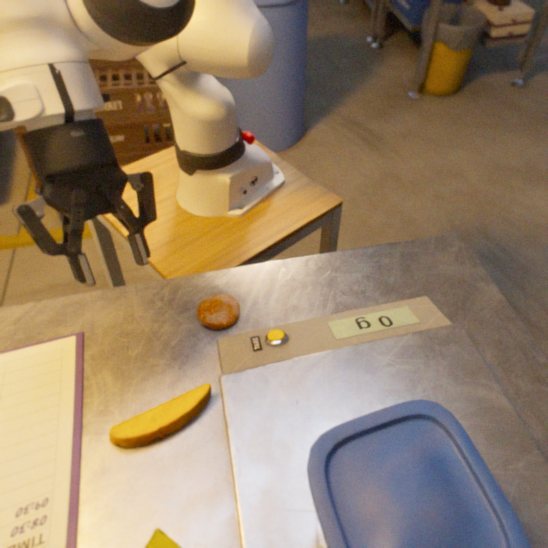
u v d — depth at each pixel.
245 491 0.529
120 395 0.662
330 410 0.592
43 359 0.690
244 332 0.735
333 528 0.389
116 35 0.505
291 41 2.231
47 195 0.536
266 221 1.004
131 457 0.610
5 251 2.007
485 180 2.489
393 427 0.451
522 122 2.890
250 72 0.800
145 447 0.618
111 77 2.124
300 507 0.521
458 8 3.001
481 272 0.845
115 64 2.168
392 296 0.797
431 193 2.396
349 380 0.620
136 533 0.559
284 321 0.752
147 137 2.032
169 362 0.696
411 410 0.455
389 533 0.394
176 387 0.671
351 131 2.748
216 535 0.559
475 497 0.417
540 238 2.211
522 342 0.751
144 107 1.900
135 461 0.607
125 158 2.015
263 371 0.622
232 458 0.550
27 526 0.560
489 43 2.944
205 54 0.787
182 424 0.632
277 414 0.585
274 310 0.766
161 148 2.033
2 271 1.937
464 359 0.651
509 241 2.187
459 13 3.011
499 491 0.415
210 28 0.772
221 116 0.889
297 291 0.794
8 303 1.836
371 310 0.742
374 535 0.394
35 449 0.611
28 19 0.500
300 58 2.342
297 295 0.788
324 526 0.389
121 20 0.482
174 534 0.559
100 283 1.912
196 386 0.673
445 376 0.632
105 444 0.620
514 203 2.373
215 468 0.604
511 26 2.950
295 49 2.276
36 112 0.505
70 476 0.593
